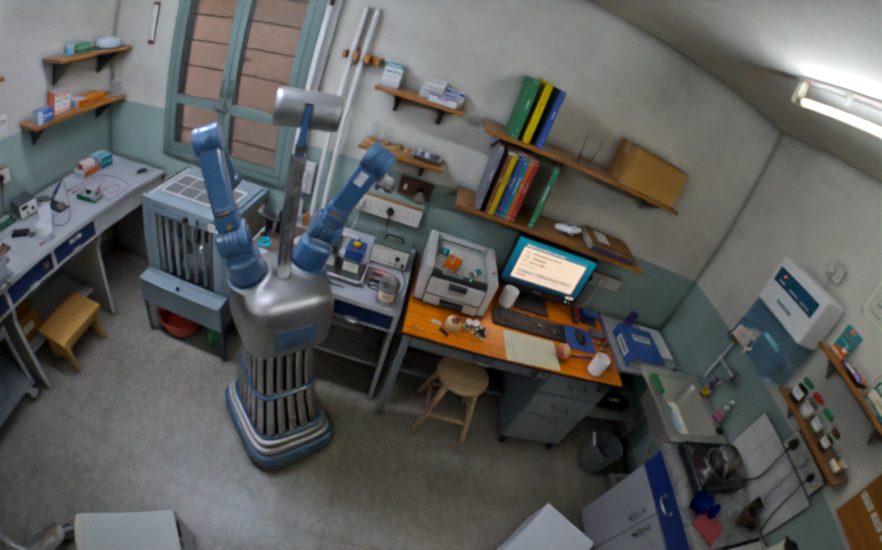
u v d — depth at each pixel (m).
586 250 1.914
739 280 1.890
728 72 1.348
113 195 1.598
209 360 1.953
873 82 0.460
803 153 1.510
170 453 1.400
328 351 2.263
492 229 2.165
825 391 1.098
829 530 0.755
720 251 2.119
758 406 1.468
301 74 1.698
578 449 2.354
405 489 1.783
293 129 1.855
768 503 1.126
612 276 2.289
